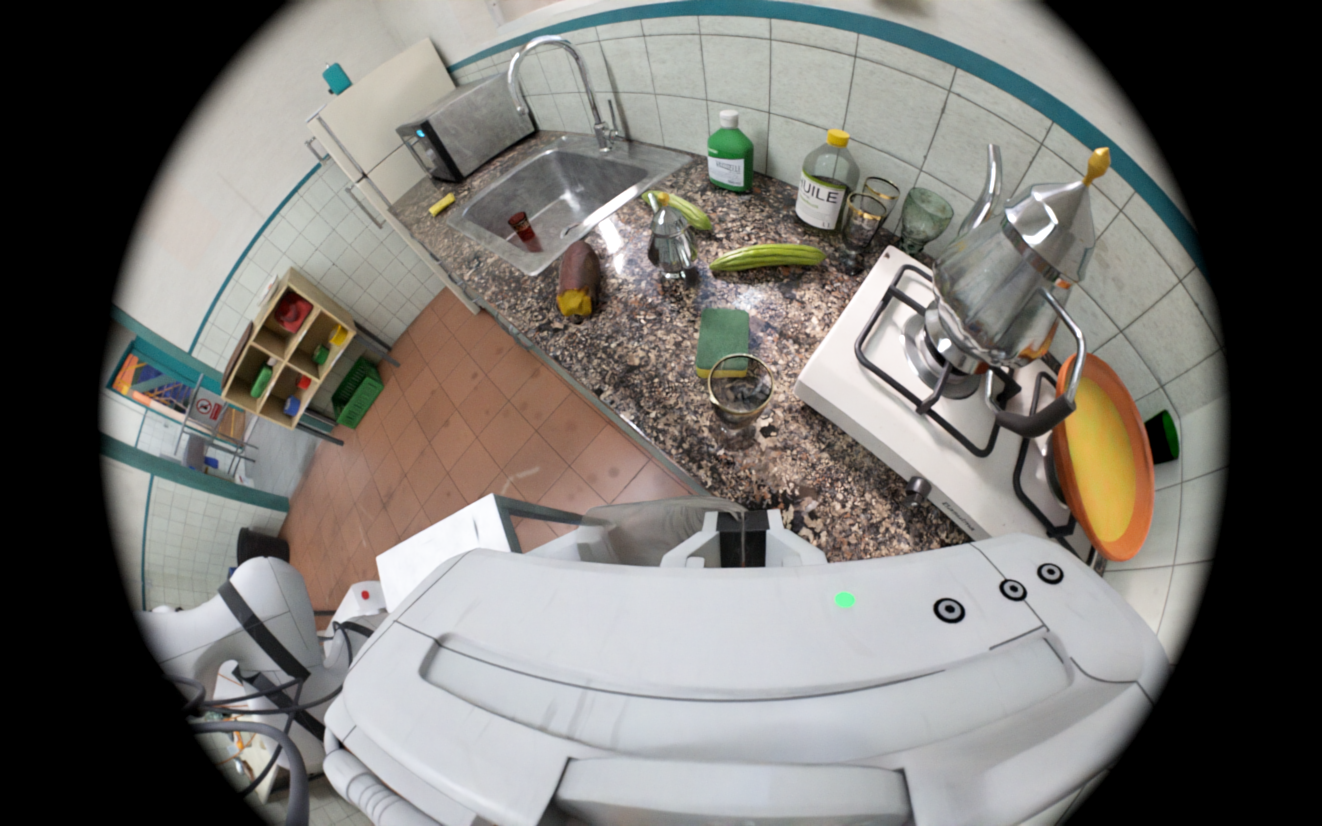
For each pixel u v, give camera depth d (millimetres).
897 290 322
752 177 548
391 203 981
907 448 312
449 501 1418
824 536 349
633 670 55
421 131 612
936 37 154
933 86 221
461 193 794
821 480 372
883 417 323
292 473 1736
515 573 87
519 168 771
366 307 1591
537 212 916
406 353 1840
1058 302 135
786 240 508
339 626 242
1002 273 171
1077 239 101
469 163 796
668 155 659
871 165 409
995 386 303
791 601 67
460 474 1458
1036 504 244
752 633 60
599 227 586
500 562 92
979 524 272
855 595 64
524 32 492
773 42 311
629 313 495
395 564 519
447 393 1644
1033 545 54
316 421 1623
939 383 279
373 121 668
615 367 465
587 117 726
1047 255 127
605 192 819
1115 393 186
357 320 1582
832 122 388
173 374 1208
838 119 376
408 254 1632
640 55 459
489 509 531
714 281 494
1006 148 210
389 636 57
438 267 1382
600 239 572
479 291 581
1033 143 170
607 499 1316
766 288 477
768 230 522
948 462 288
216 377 824
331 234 1132
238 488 1182
